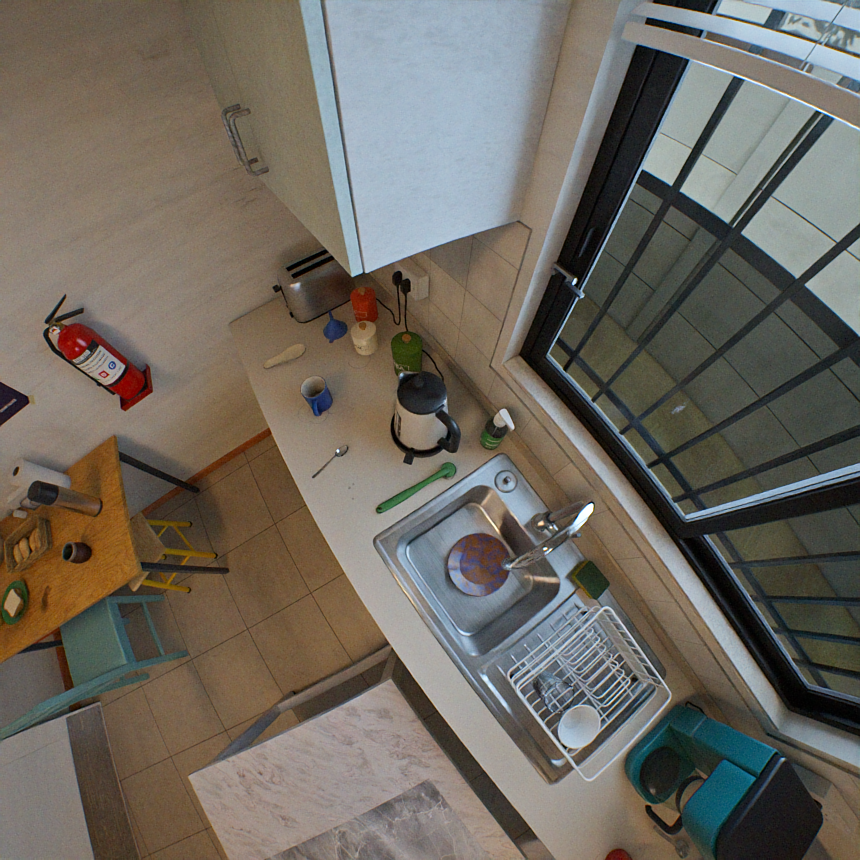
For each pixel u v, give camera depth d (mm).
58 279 587
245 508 1707
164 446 1385
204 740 1130
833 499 257
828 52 95
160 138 520
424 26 170
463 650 686
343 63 173
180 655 1268
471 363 902
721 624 497
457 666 666
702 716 485
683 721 510
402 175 298
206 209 747
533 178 389
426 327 1031
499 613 868
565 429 704
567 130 296
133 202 594
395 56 184
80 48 301
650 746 515
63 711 1010
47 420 829
